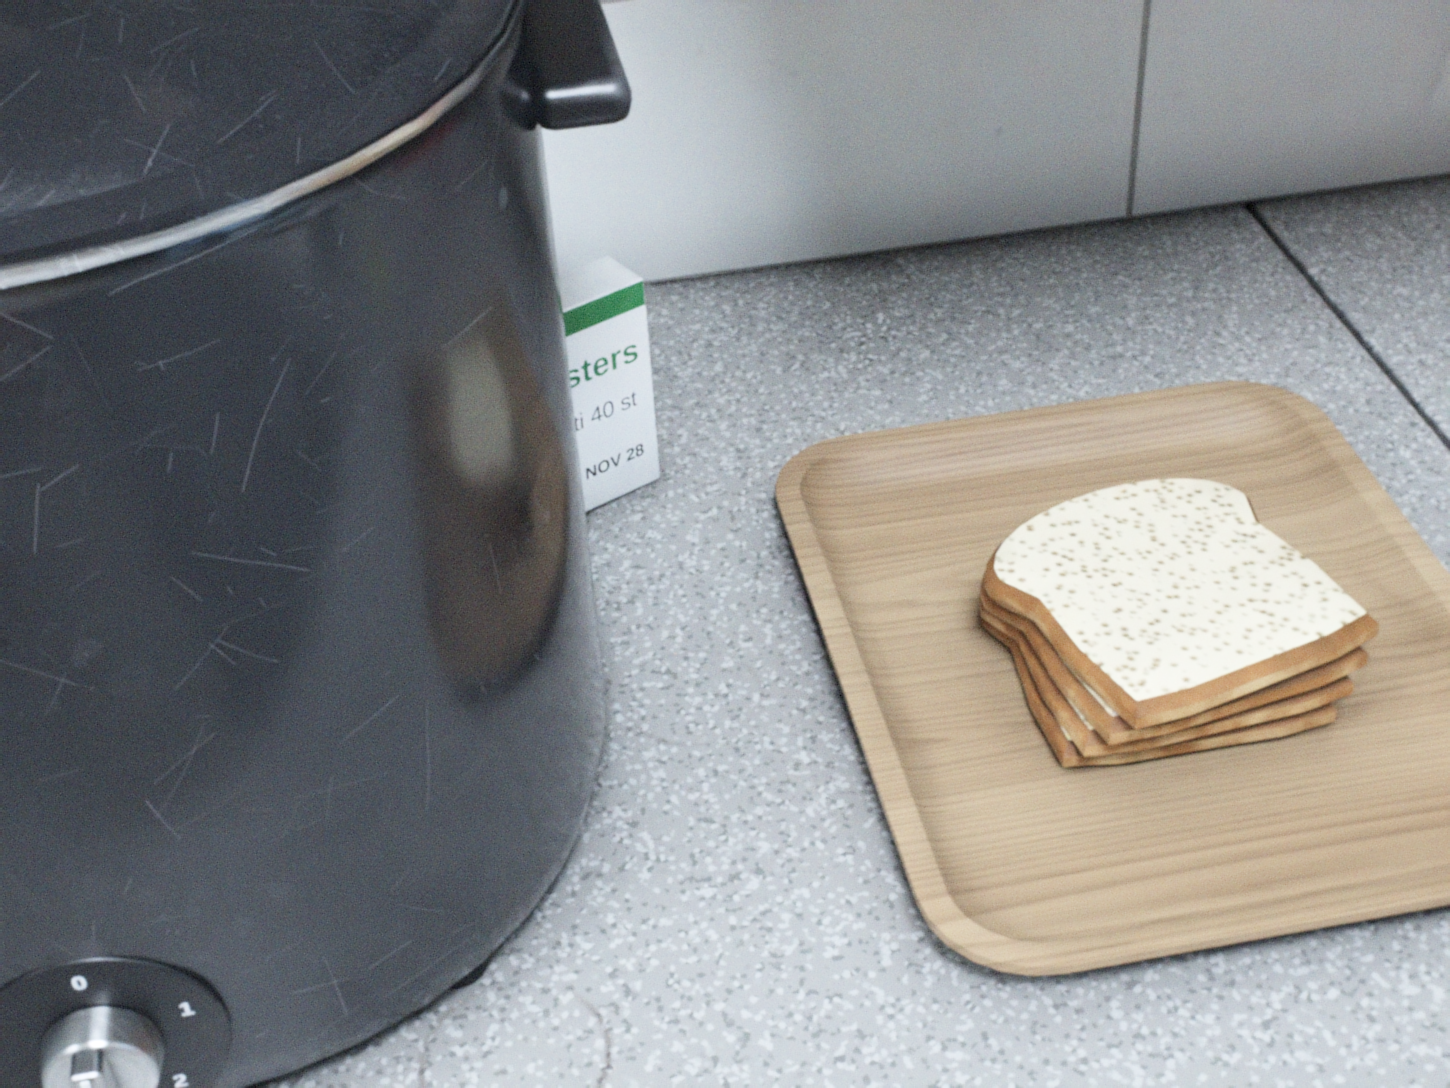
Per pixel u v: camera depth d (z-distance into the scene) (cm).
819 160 98.0
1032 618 71.7
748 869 68.7
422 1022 64.1
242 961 57.1
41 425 45.4
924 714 74.0
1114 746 69.3
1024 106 98.2
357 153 46.6
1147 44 97.4
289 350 47.6
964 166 99.6
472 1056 62.9
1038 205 101.8
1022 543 73.9
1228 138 101.5
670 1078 61.9
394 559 53.1
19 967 55.2
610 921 67.1
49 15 48.3
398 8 50.7
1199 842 68.3
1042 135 99.4
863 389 92.0
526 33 55.1
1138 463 85.8
